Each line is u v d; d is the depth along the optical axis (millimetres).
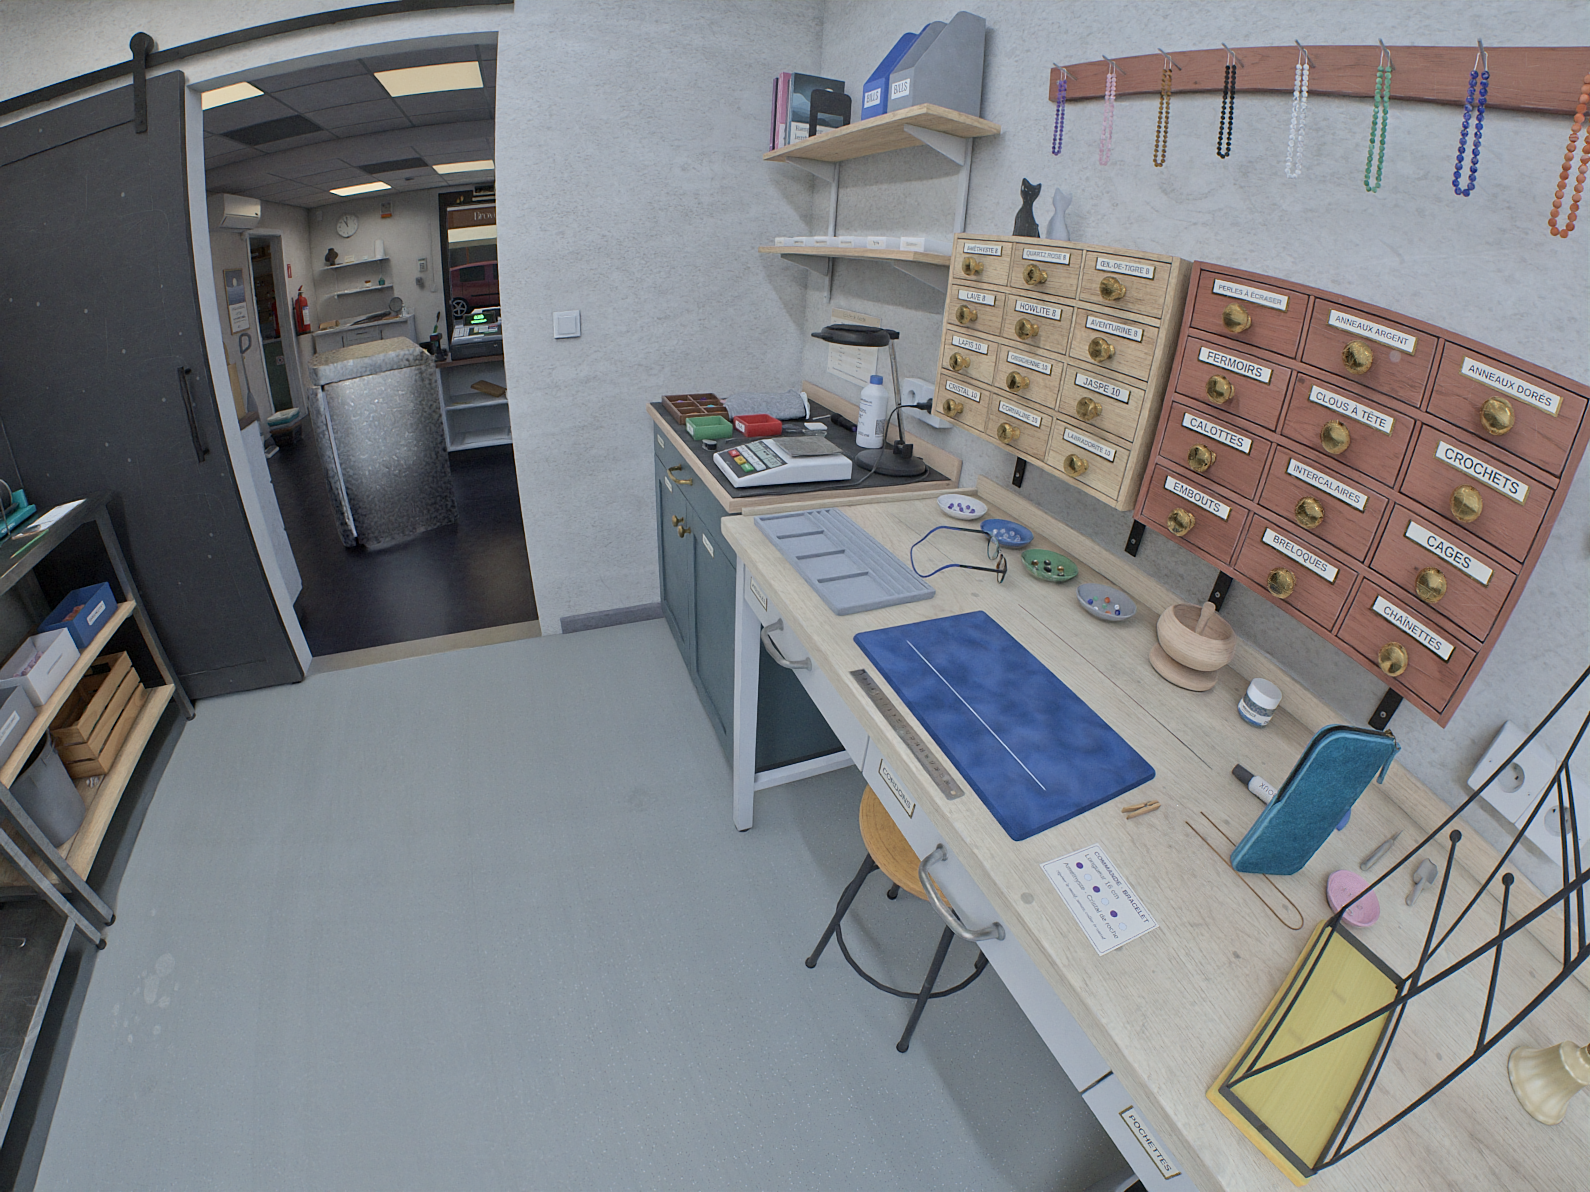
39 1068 553
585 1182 794
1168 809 564
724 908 1353
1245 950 412
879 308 1557
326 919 1161
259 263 4995
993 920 550
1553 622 341
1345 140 432
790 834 1554
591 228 1584
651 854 1471
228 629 1656
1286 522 540
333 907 1194
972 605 903
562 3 1164
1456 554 359
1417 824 502
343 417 2425
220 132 2080
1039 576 975
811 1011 1141
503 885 1341
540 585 2134
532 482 1933
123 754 1236
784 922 1329
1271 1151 250
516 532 2992
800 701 1574
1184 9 538
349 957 1095
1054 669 773
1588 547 294
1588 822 276
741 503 1213
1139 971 411
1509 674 397
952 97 961
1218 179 629
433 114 3053
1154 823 548
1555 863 321
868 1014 1137
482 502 3319
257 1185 599
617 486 2058
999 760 619
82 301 945
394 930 1182
